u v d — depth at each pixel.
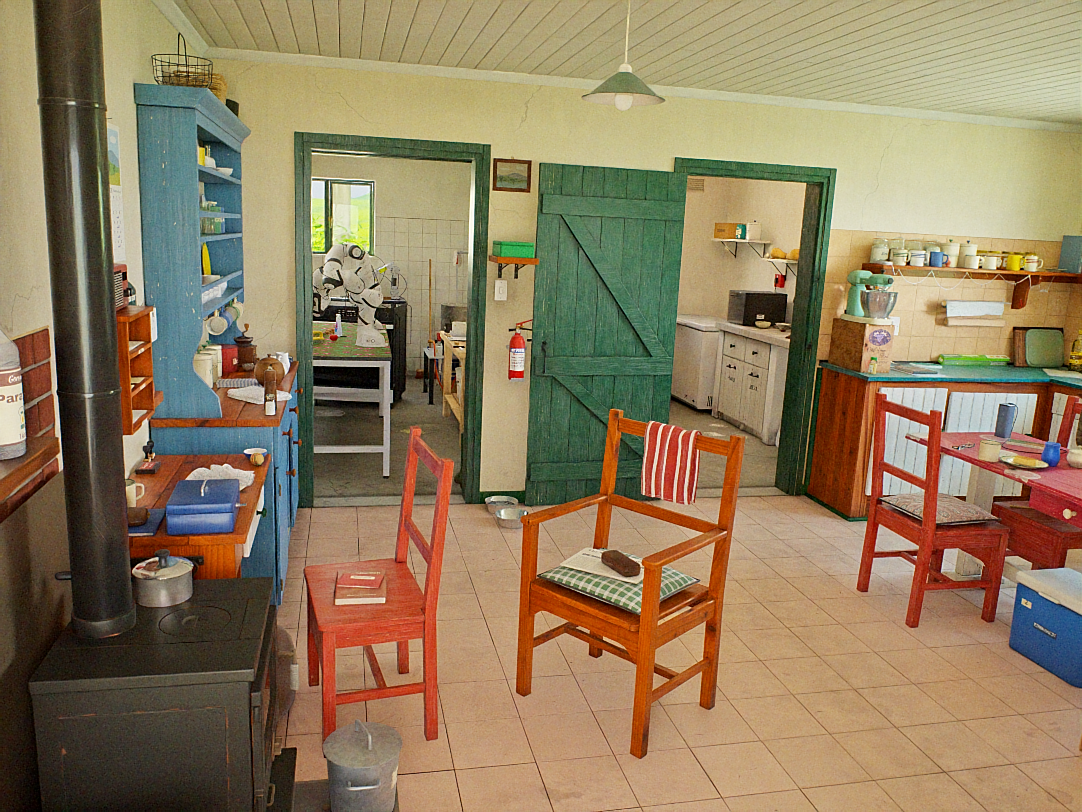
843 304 5.495
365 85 4.606
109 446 1.864
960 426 5.230
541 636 3.122
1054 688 3.306
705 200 8.997
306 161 4.617
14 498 1.916
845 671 3.373
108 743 1.796
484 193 4.847
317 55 4.473
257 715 1.862
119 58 2.818
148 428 3.255
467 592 3.951
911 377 5.074
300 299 4.751
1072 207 5.716
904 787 2.658
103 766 1.804
